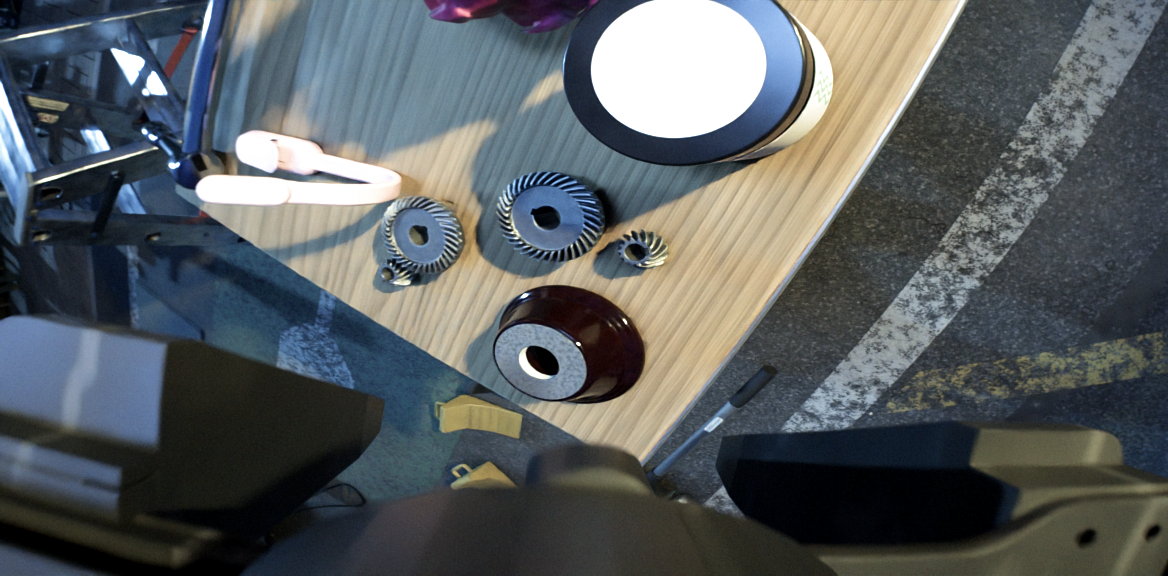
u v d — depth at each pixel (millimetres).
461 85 302
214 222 1154
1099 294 761
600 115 201
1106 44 652
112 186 810
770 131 176
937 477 70
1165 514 51
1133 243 715
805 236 243
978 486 61
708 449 1190
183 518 68
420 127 323
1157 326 721
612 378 292
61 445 57
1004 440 65
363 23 321
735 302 267
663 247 267
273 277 1744
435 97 312
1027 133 755
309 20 342
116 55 921
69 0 2083
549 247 282
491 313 339
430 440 1614
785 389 1071
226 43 363
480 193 317
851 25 207
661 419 305
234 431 79
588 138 277
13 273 3623
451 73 303
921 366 937
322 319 1679
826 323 999
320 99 356
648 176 269
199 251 1940
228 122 411
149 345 63
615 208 282
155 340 64
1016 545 51
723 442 138
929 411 948
